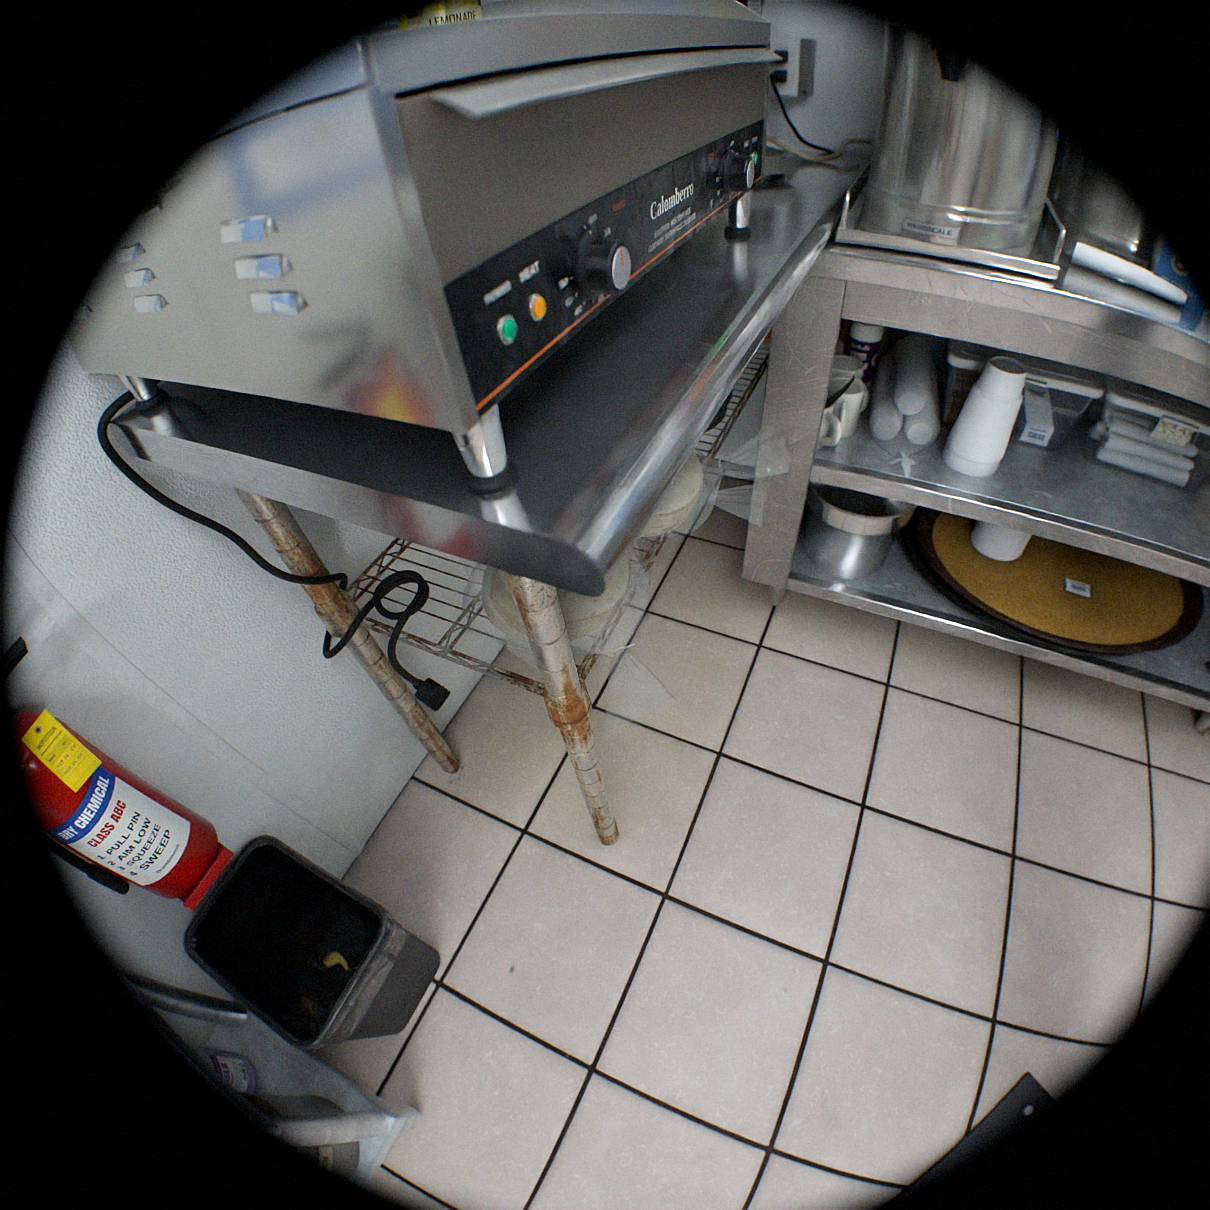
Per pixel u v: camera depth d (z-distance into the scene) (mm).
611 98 313
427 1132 778
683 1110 798
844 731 1210
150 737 629
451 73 204
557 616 535
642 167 376
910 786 1121
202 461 447
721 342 473
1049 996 847
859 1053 831
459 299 260
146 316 333
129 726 599
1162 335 628
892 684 1279
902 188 695
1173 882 932
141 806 532
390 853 1087
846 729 1213
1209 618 1133
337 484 379
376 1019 771
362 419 424
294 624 805
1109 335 671
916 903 976
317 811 945
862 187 955
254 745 788
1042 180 647
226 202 236
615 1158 755
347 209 218
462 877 1053
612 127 326
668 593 1494
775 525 1175
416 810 1144
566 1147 767
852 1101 786
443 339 258
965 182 641
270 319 288
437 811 1141
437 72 197
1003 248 703
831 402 971
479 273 266
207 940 738
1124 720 1173
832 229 752
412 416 302
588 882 1039
